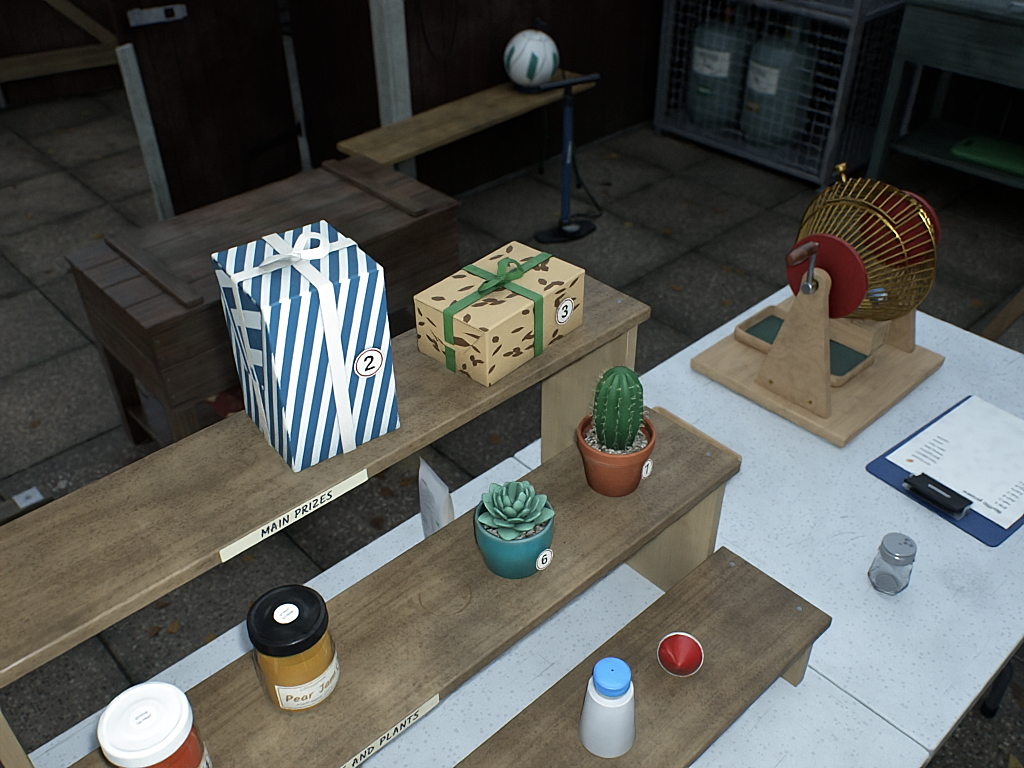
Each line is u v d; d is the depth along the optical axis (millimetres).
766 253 3636
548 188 4127
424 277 2670
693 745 1004
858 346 1637
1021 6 3287
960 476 1513
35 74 4886
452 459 2688
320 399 884
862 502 1476
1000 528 1422
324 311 836
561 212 3726
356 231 2491
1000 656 1241
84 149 4535
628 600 1323
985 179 4152
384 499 2559
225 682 898
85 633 772
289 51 5706
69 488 2607
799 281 1561
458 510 1472
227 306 887
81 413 2878
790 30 4077
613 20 4193
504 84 3844
